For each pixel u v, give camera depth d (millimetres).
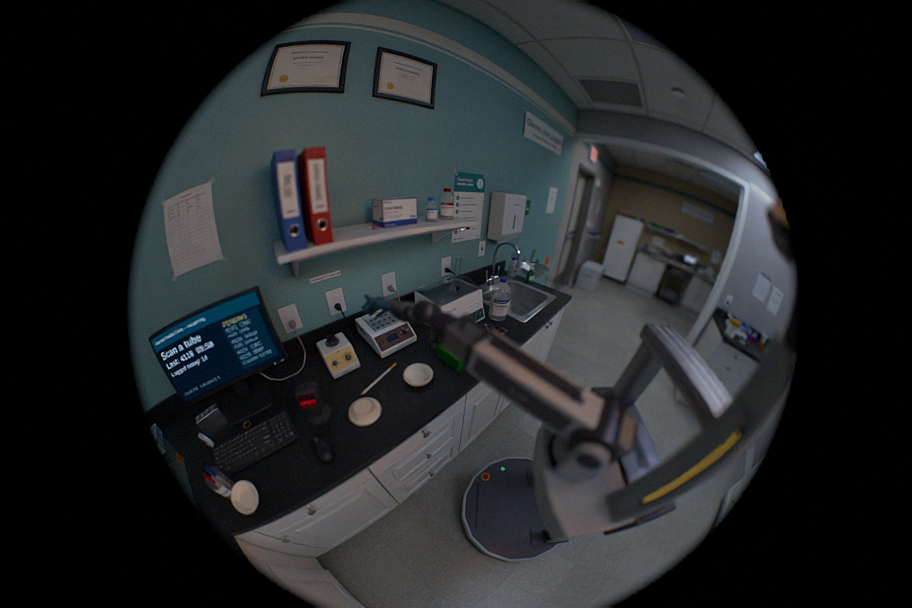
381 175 842
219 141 320
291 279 749
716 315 1517
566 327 2794
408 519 955
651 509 231
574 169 2260
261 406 597
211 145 303
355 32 377
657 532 676
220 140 322
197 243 413
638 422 533
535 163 1629
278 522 355
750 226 966
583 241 3738
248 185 486
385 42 488
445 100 846
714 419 182
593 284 3740
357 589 493
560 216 2455
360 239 657
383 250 1022
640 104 1149
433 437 854
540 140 1538
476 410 1102
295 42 250
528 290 1650
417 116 805
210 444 380
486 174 1293
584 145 2233
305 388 566
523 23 578
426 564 726
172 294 373
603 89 1165
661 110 1056
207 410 467
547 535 707
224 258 516
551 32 612
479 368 514
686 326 3011
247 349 558
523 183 1625
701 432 199
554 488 405
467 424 1100
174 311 392
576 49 726
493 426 1570
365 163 766
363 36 413
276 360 651
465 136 1043
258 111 369
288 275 733
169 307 370
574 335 2647
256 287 544
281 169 406
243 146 403
